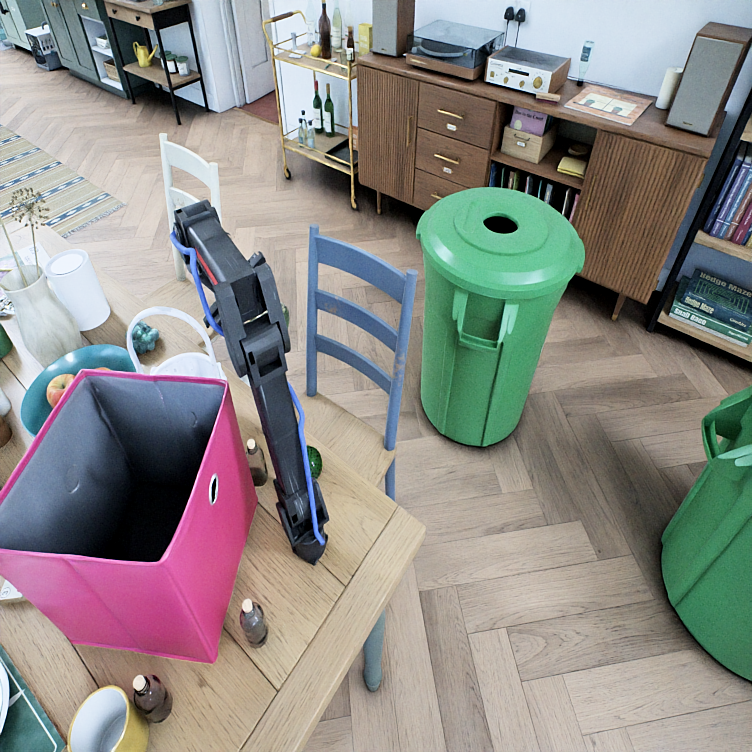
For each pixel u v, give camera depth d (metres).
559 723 1.354
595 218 2.211
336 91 3.434
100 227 3.130
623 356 2.300
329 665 0.752
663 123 2.002
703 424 1.288
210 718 0.709
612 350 2.328
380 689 1.413
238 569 0.853
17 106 4.595
